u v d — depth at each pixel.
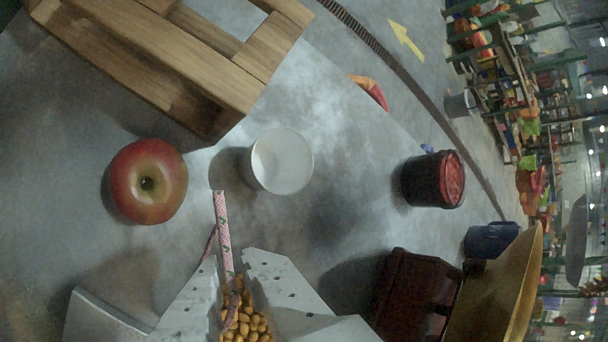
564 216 6.795
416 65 1.997
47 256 0.105
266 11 0.147
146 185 0.133
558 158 3.800
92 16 0.076
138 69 0.159
